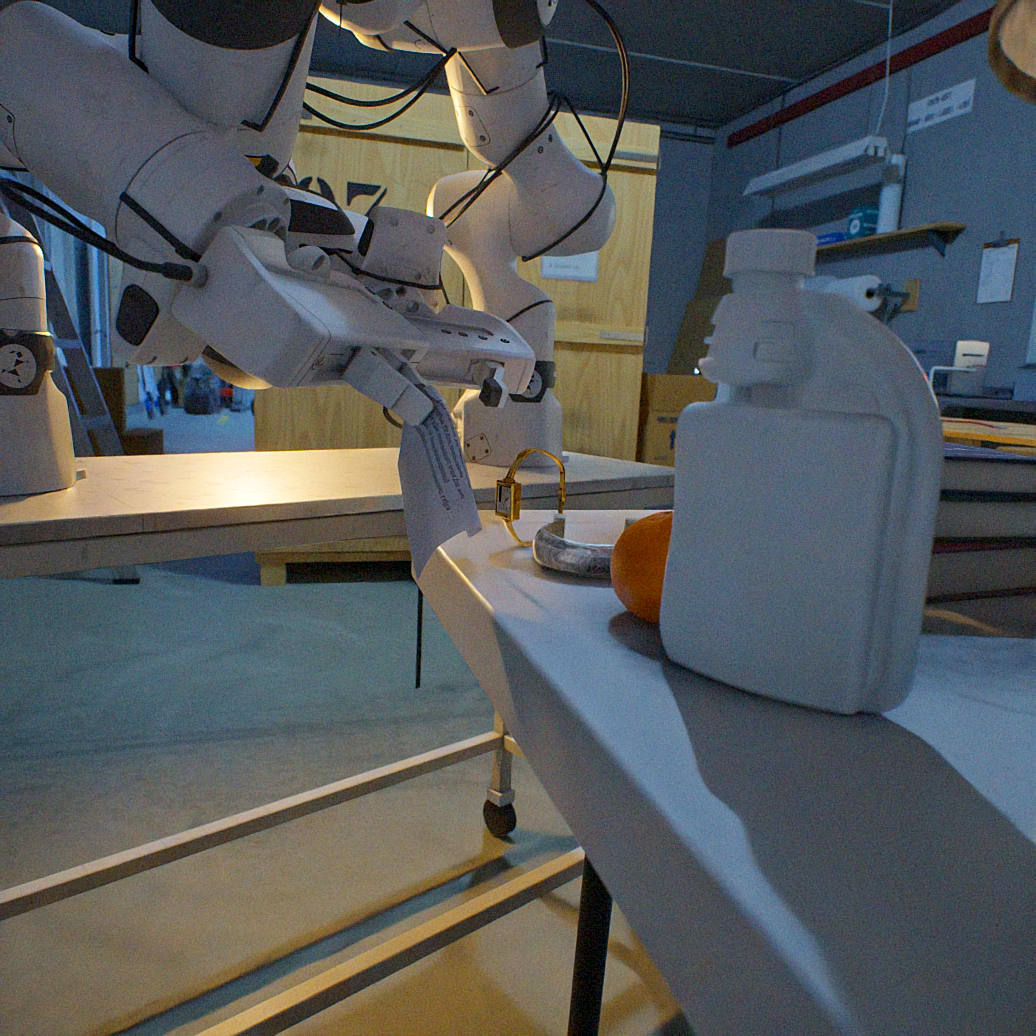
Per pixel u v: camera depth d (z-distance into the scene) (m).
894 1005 0.155
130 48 0.483
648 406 3.498
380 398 0.457
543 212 1.036
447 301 1.116
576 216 1.043
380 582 3.250
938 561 0.446
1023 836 0.216
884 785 0.240
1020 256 4.175
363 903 1.324
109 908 1.282
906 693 0.280
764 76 5.786
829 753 0.259
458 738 1.926
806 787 0.236
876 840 0.211
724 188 6.920
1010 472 0.461
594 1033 0.660
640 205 3.229
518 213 1.055
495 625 0.384
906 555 0.273
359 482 0.892
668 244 7.130
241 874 1.382
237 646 2.459
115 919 1.258
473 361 0.680
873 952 0.169
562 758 0.295
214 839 1.148
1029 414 4.128
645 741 0.261
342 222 0.738
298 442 3.035
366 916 1.294
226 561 3.458
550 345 1.119
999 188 4.295
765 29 5.033
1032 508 0.471
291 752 1.817
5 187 0.380
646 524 0.379
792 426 0.283
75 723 1.905
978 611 0.434
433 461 0.466
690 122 6.949
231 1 0.430
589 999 0.649
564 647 0.345
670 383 3.479
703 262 7.122
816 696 0.290
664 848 0.217
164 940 1.219
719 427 0.303
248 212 0.453
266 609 2.832
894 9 4.655
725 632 0.308
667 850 0.216
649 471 1.127
